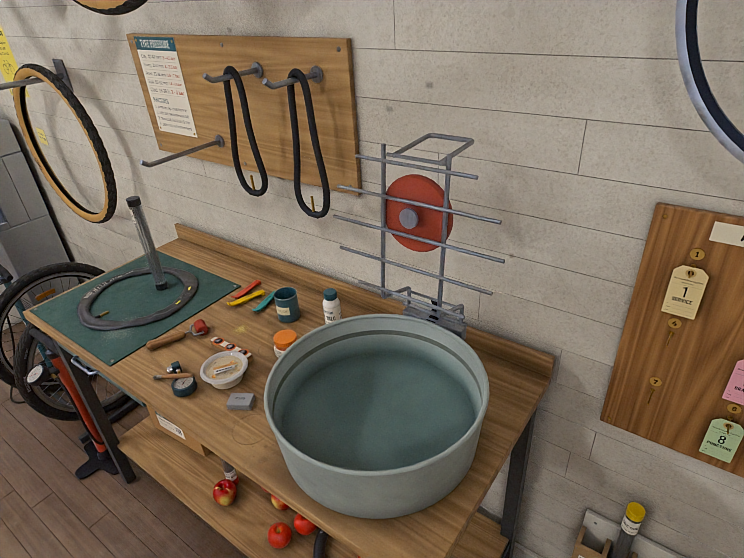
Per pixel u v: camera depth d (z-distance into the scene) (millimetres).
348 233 1436
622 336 1053
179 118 1633
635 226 952
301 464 893
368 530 908
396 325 1216
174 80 1557
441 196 916
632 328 1031
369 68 1141
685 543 1227
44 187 2688
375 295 1452
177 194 1902
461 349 1117
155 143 1827
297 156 1280
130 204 1490
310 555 1541
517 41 926
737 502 1093
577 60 881
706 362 972
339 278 1554
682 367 1006
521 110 980
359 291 1482
